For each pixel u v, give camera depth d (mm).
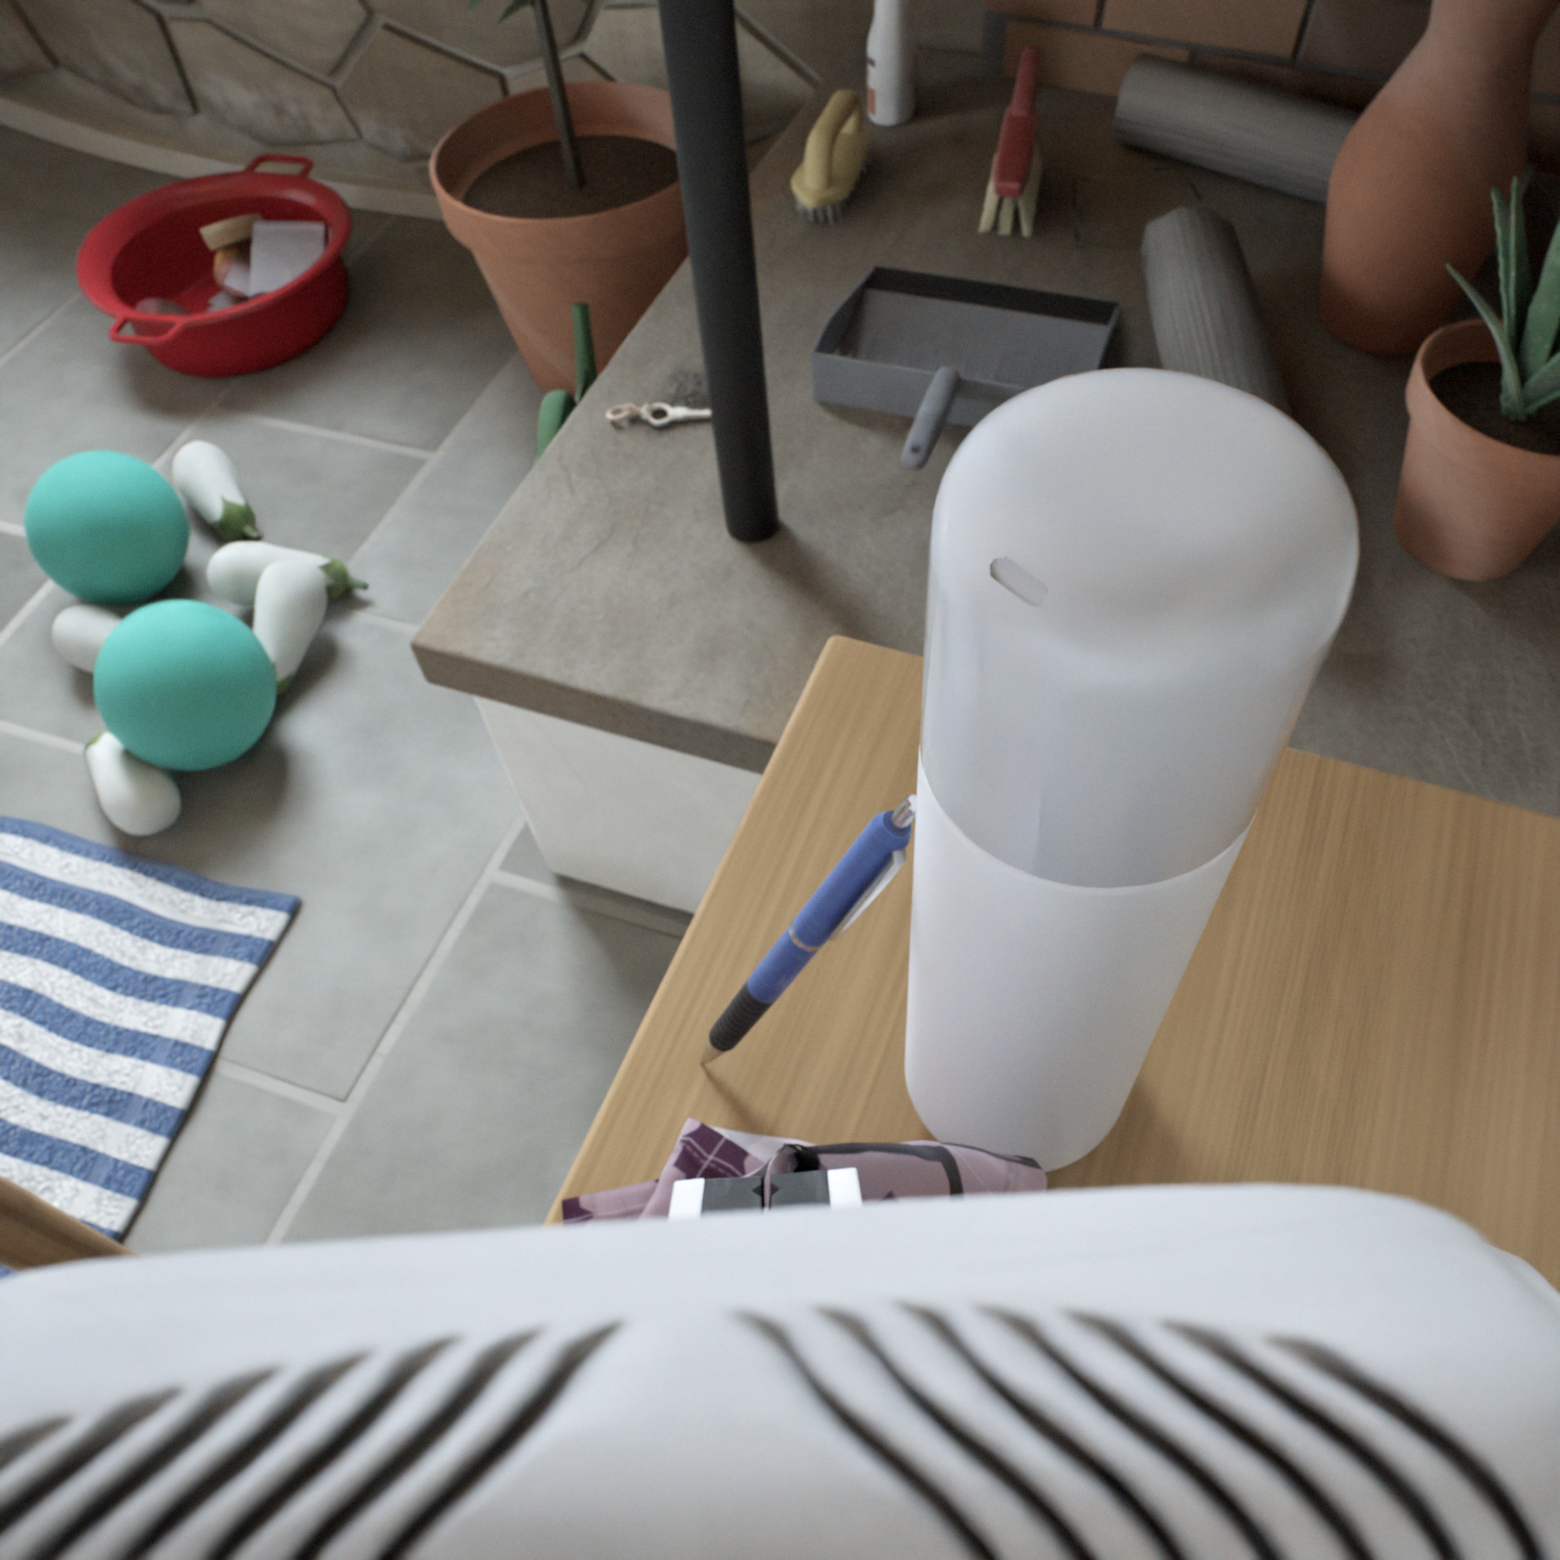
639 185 1516
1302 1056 379
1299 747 928
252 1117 1172
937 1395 51
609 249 1433
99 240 1705
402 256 1876
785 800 428
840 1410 52
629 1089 375
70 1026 1211
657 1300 57
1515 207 833
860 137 1299
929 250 1249
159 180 2005
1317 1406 51
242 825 1340
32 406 1714
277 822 1342
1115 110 1397
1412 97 983
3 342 1787
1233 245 1120
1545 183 1322
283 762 1382
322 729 1405
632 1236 62
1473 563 990
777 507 1038
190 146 1981
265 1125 1168
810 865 415
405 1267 60
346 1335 55
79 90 1984
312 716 1415
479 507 1585
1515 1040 381
